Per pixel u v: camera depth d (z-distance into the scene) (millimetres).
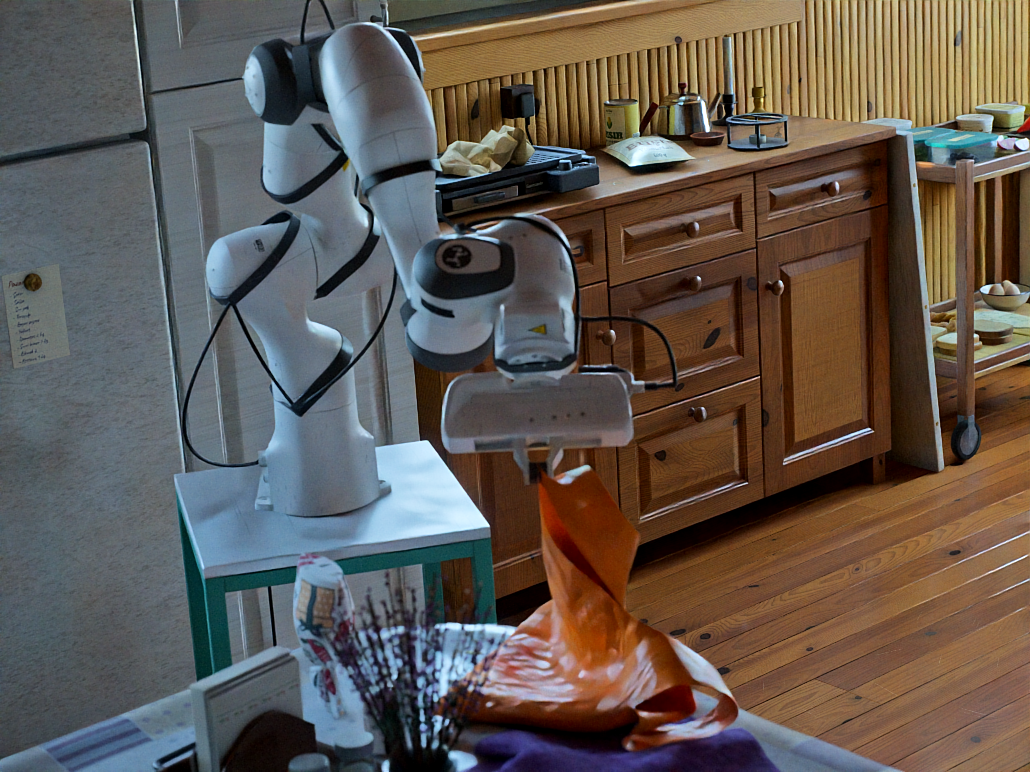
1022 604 4437
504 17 4799
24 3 3319
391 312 3918
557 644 2425
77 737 2303
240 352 3719
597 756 2199
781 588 4601
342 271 2837
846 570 4676
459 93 4681
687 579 4683
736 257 4711
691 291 4641
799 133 4953
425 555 2808
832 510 5042
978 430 5329
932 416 5197
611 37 4916
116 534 3591
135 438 3583
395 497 2952
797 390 4920
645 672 2192
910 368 5195
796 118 5149
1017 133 5576
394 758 1895
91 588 3577
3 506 3444
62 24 3366
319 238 2826
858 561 4722
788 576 4664
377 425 3947
